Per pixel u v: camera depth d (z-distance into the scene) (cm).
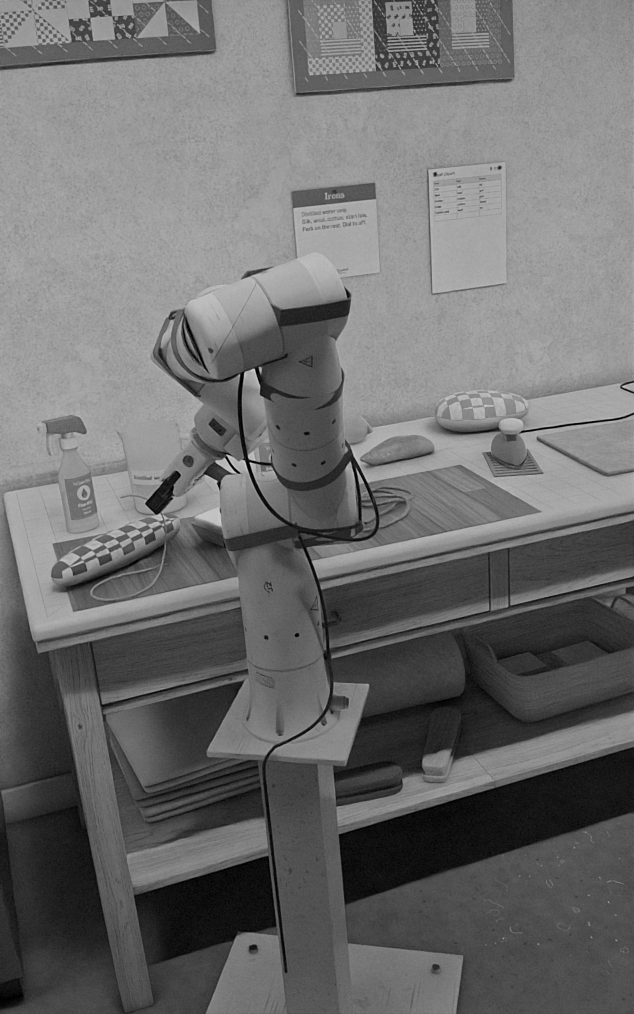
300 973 180.3
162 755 218.0
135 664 178.4
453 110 241.9
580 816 247.4
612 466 212.0
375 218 243.7
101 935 223.1
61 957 217.8
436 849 240.5
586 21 245.5
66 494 200.5
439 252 251.9
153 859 204.8
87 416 236.5
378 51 230.2
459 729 236.0
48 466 237.3
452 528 190.0
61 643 168.1
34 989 209.7
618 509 197.0
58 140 215.6
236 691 240.9
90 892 236.3
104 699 178.6
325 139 234.1
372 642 194.1
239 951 214.0
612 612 258.8
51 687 255.6
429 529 190.4
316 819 166.7
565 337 272.3
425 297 255.0
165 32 214.3
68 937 223.3
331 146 235.1
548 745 230.1
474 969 205.8
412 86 236.8
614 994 196.4
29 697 254.5
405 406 263.1
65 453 199.3
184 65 218.9
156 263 230.5
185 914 227.2
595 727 235.3
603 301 272.5
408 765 227.1
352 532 148.7
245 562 150.8
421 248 250.5
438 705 249.0
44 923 227.9
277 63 225.2
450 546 186.9
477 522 191.8
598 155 258.2
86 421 236.8
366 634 192.5
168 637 178.8
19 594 245.0
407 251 249.5
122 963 197.7
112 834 187.5
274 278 117.2
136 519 208.5
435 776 220.1
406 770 225.5
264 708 159.7
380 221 244.8
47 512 216.8
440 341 260.4
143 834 212.3
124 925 194.9
